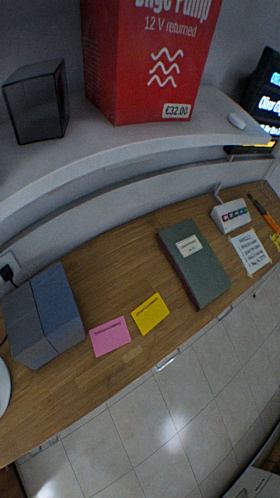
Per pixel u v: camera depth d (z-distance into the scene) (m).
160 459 1.332
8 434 0.515
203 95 0.272
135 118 0.204
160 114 0.207
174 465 1.320
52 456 1.328
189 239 0.643
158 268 0.634
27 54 0.164
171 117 0.214
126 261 0.637
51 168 0.184
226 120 0.245
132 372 0.559
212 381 1.455
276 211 0.765
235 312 1.592
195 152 0.517
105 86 0.175
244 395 1.429
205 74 0.281
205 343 1.522
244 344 1.527
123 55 0.128
